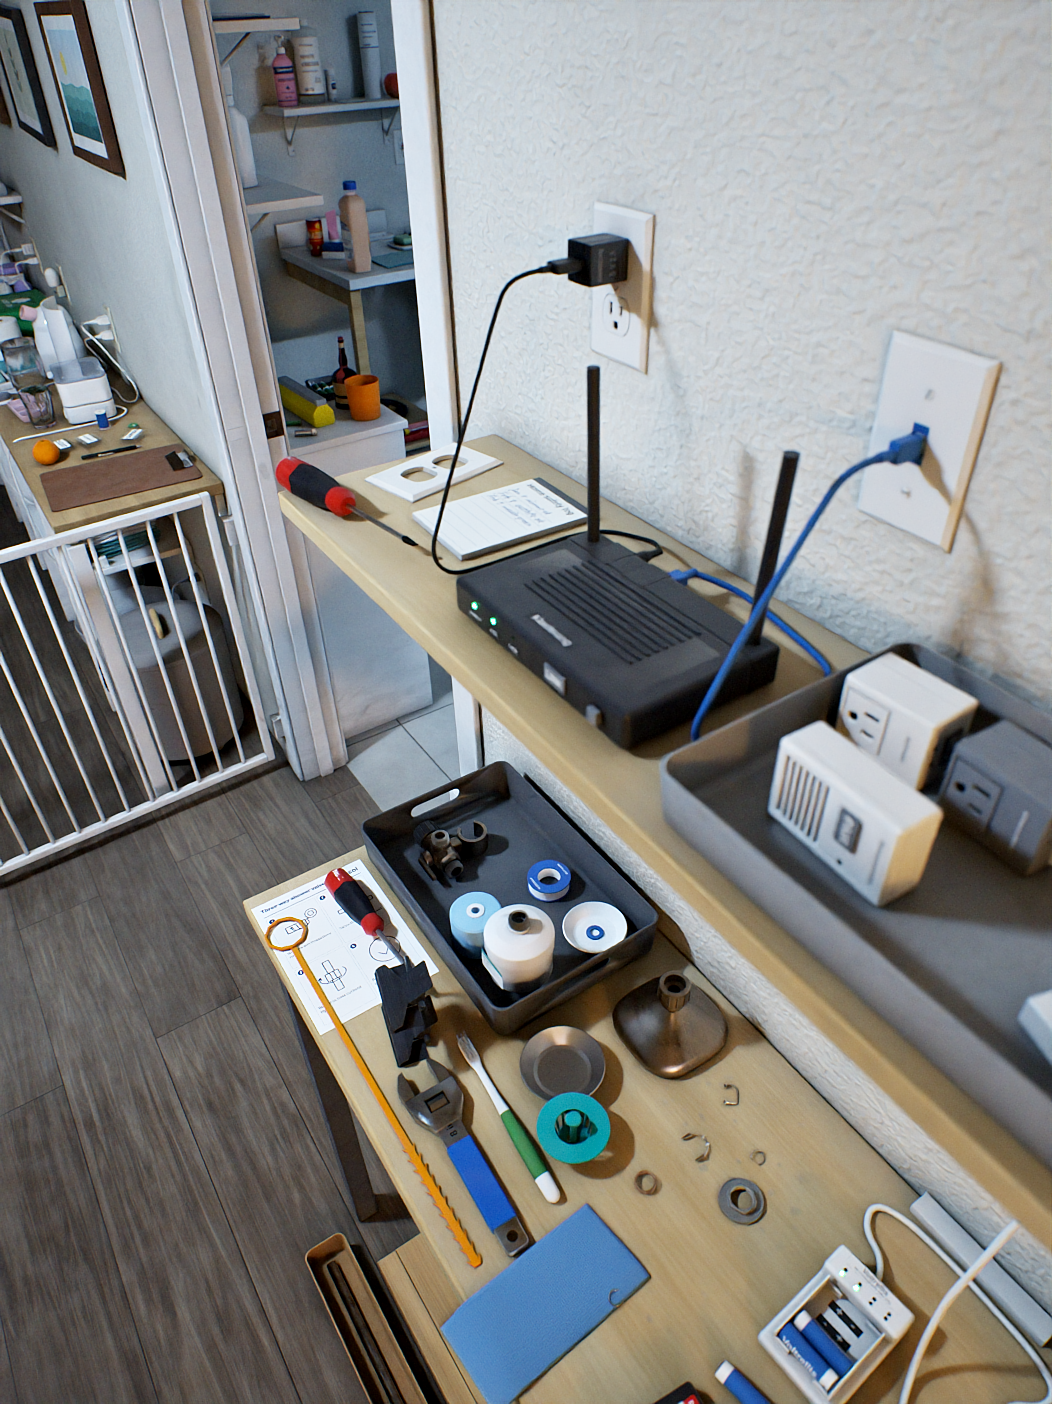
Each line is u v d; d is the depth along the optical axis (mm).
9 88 2398
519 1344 730
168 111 1537
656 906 1046
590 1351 728
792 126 545
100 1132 1705
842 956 417
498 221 828
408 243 3336
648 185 660
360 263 3062
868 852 451
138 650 2318
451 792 1305
